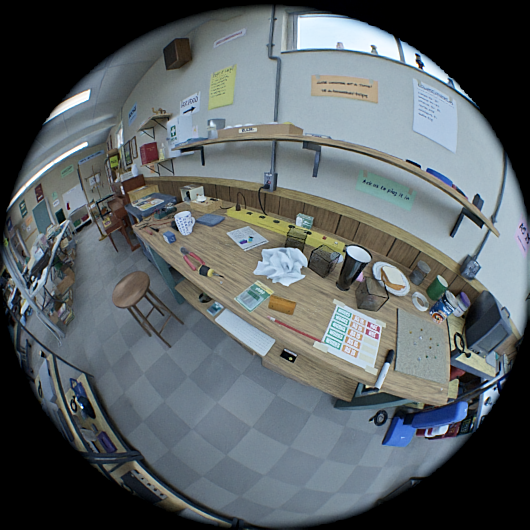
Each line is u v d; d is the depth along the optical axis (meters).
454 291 0.459
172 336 1.169
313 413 0.782
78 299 1.189
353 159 0.521
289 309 0.441
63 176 1.473
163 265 1.107
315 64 0.268
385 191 0.517
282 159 0.702
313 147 0.494
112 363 0.822
